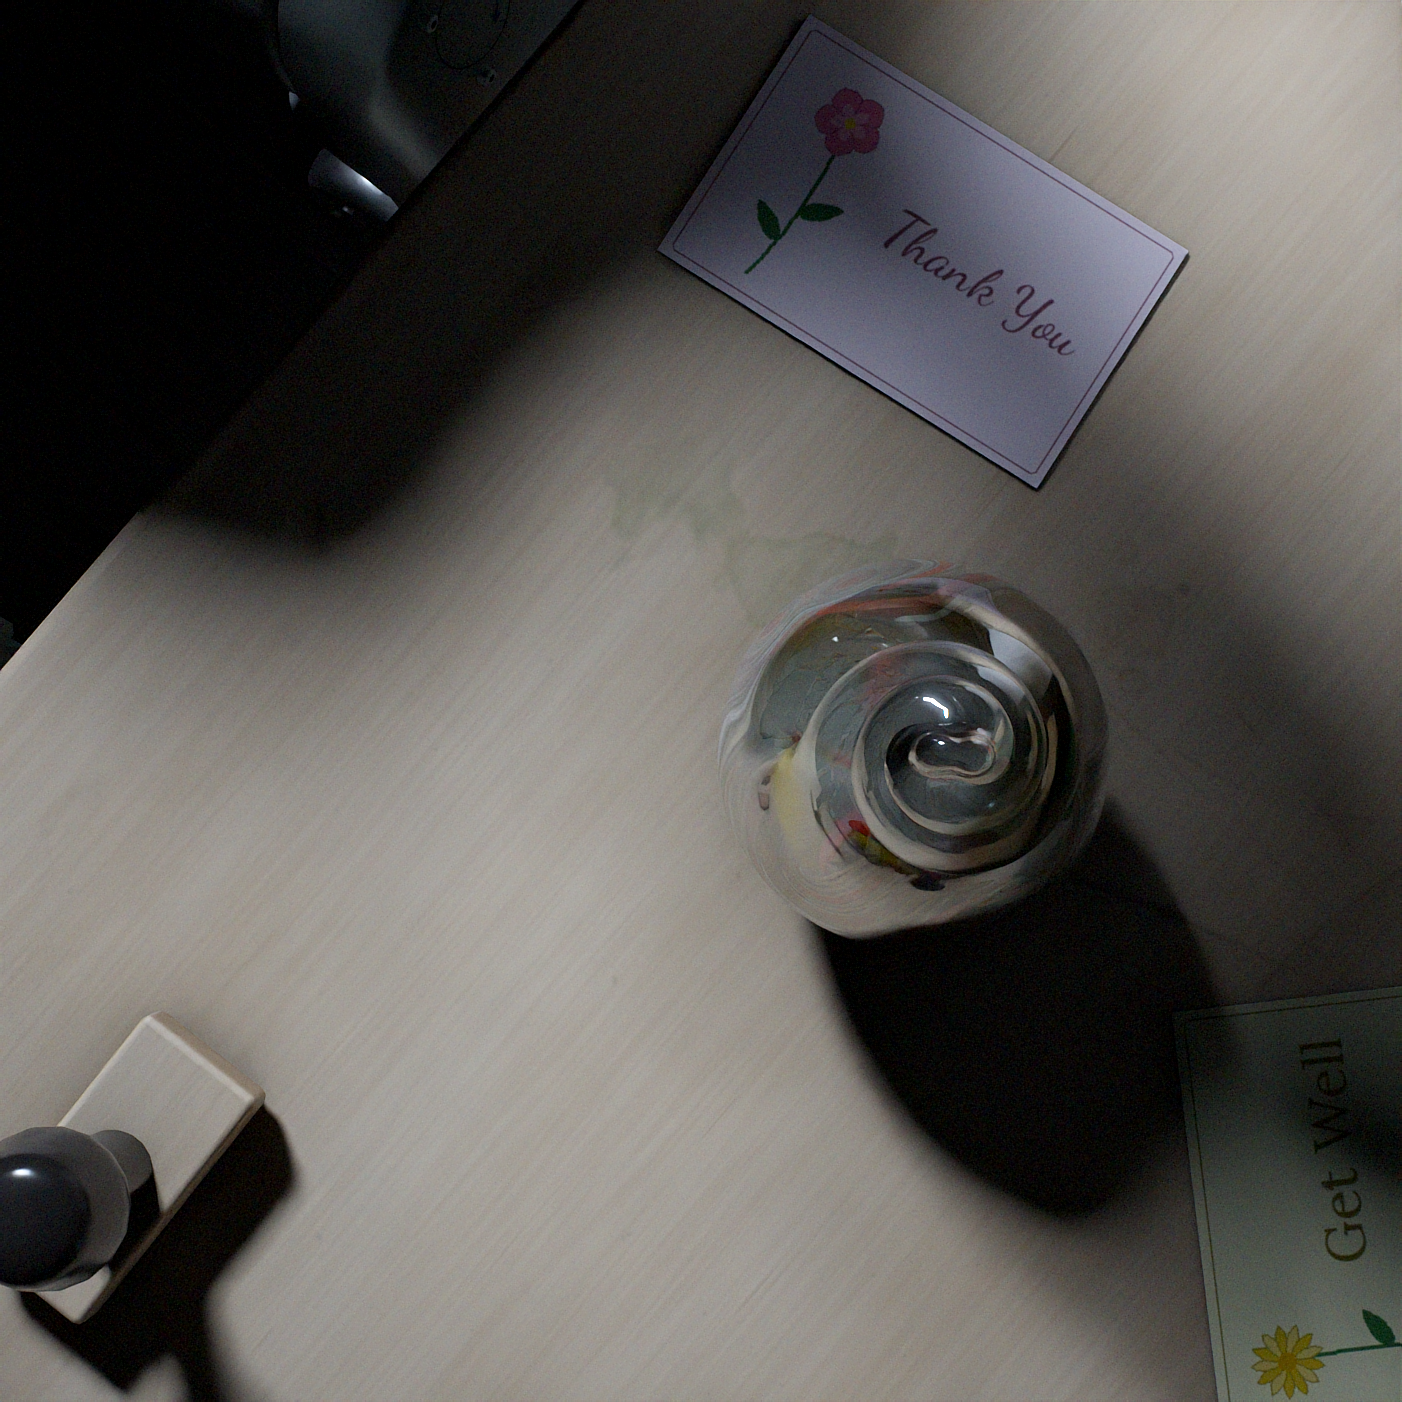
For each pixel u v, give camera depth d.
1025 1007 0.481
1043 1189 0.480
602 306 0.486
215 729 0.484
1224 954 0.481
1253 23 0.488
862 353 0.485
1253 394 0.485
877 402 0.485
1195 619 0.484
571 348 0.486
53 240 1.415
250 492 0.485
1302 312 0.486
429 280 0.487
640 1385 0.479
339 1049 0.481
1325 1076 0.479
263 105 1.417
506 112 0.488
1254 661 0.483
